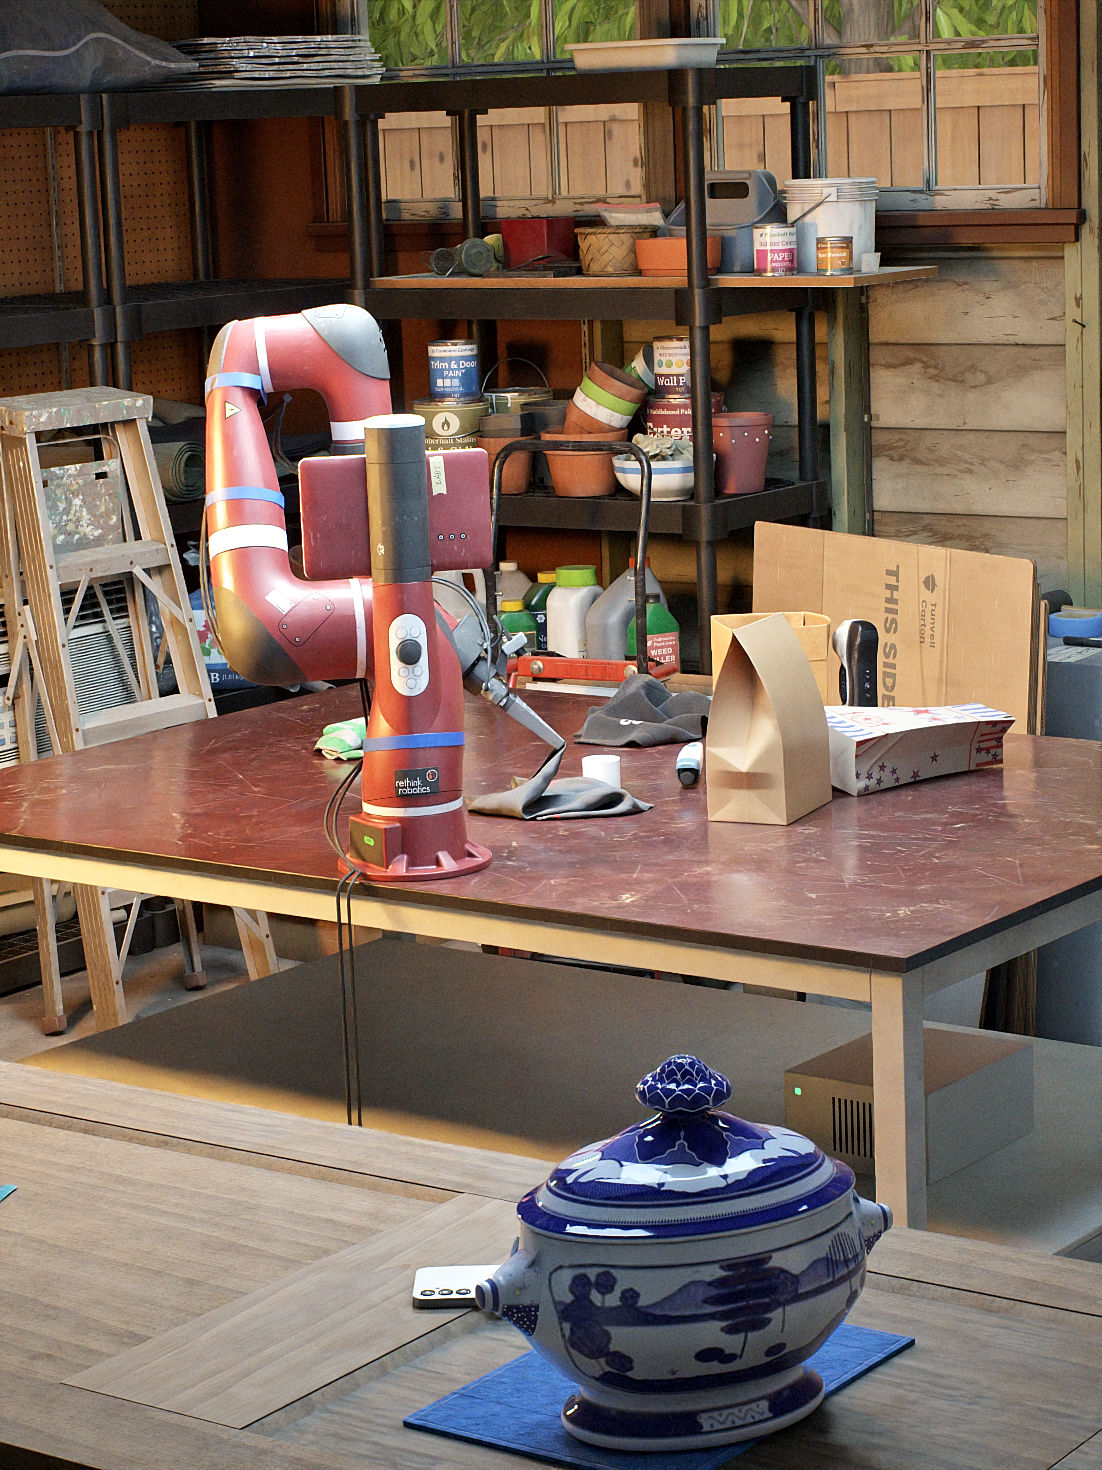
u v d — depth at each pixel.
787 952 4.040
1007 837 4.556
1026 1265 2.823
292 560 7.447
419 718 4.448
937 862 4.424
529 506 6.908
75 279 7.590
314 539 4.453
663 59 6.651
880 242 6.879
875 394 7.072
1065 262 6.663
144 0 7.705
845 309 6.992
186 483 7.006
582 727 5.479
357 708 5.765
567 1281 2.429
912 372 7.011
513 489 6.980
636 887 4.351
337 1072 5.268
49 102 6.630
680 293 6.597
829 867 4.420
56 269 7.526
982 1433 2.497
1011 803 4.774
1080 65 6.570
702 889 4.325
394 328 7.677
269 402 7.935
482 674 4.817
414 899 4.393
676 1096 2.463
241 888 4.598
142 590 6.593
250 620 4.473
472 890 4.371
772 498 6.840
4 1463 2.533
